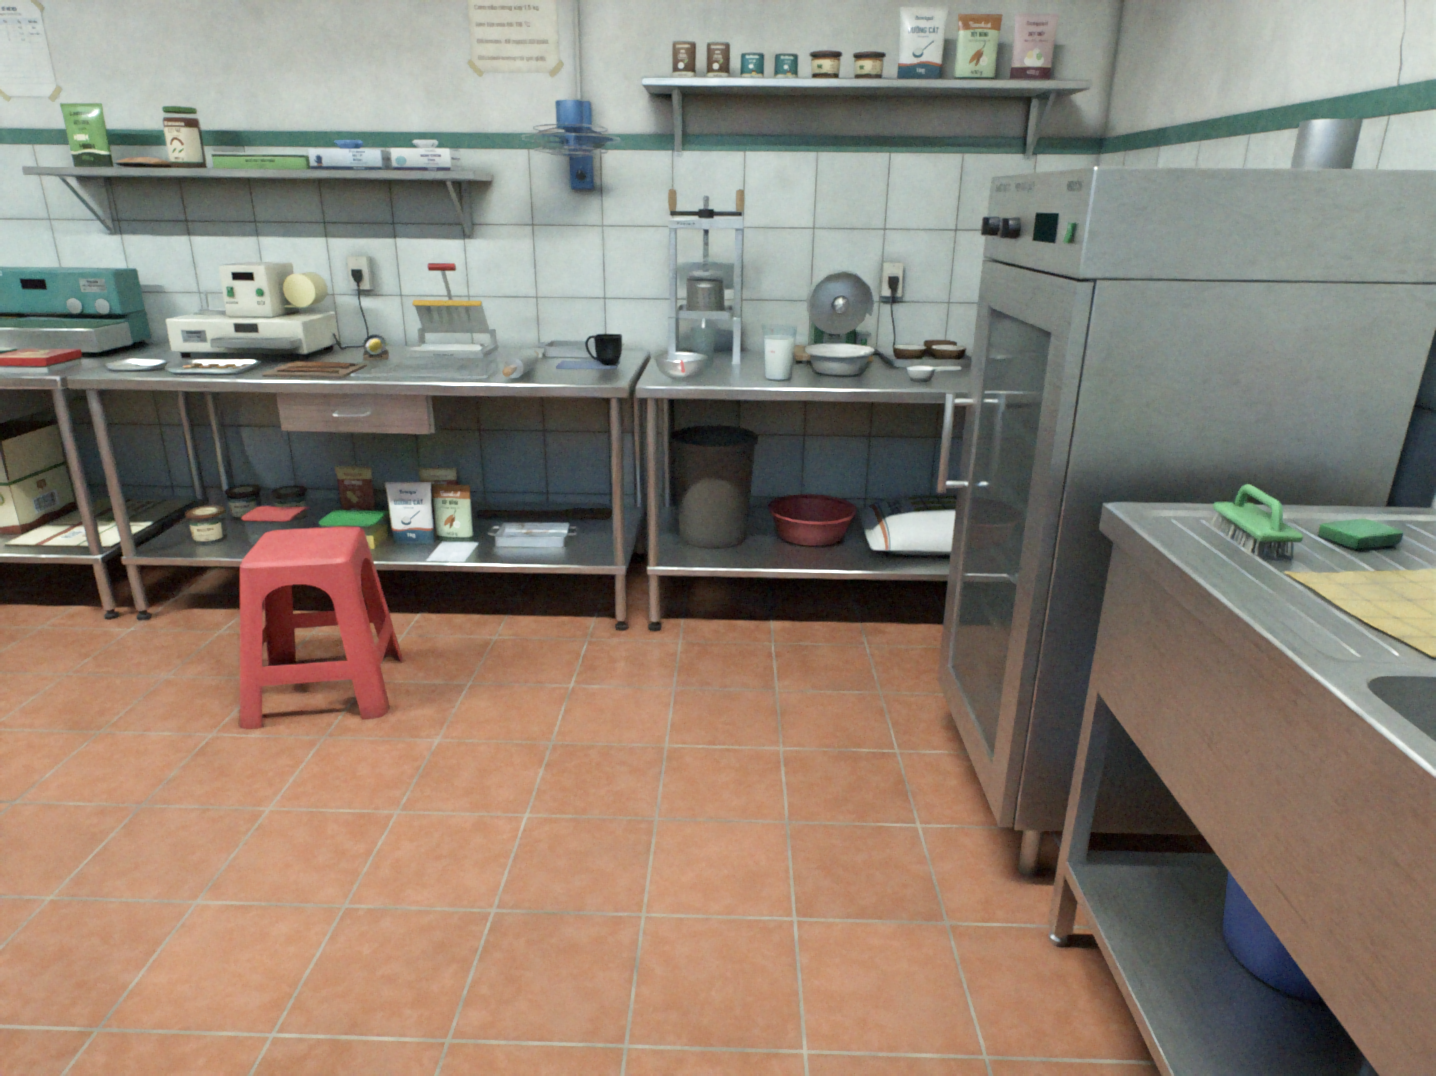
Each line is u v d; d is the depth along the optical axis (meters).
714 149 3.134
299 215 3.246
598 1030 1.552
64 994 1.611
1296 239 1.442
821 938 1.752
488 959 1.695
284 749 2.333
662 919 1.794
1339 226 1.434
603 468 3.539
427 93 3.107
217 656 2.803
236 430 3.527
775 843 2.010
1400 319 1.480
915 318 3.311
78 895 1.839
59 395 2.784
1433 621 1.071
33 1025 1.550
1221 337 1.497
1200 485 1.585
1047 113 2.937
